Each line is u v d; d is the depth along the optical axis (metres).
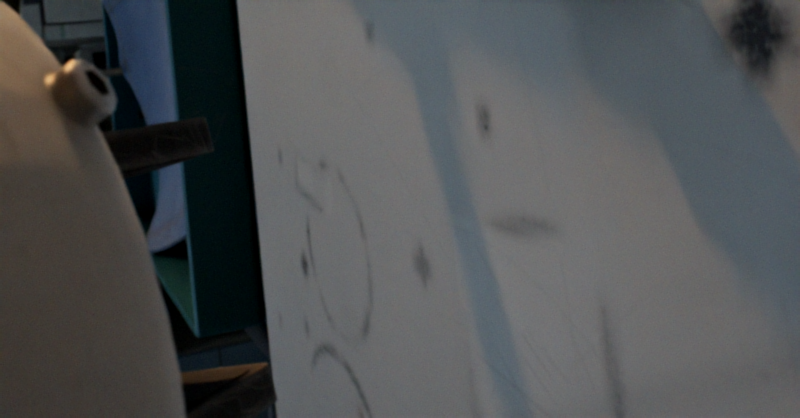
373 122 0.204
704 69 0.102
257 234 0.417
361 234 0.219
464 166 0.162
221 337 2.037
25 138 0.055
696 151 0.104
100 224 0.057
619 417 0.123
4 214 0.050
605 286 0.124
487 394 0.161
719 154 0.100
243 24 0.321
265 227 0.316
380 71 0.197
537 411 0.145
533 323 0.144
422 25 0.174
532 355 0.145
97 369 0.052
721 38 0.099
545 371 0.141
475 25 0.153
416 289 0.189
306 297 0.272
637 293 0.117
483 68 0.152
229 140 0.413
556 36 0.130
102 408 0.051
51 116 0.059
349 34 0.215
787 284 0.092
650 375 0.115
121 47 0.730
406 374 0.199
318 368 0.267
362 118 0.211
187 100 0.406
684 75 0.105
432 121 0.174
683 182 0.107
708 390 0.105
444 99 0.167
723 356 0.102
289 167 0.278
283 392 0.313
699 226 0.105
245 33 0.319
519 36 0.140
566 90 0.129
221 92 0.412
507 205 0.148
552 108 0.133
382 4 0.193
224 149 0.412
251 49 0.313
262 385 0.087
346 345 0.239
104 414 0.051
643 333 0.116
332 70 0.229
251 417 0.084
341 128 0.227
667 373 0.112
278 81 0.282
